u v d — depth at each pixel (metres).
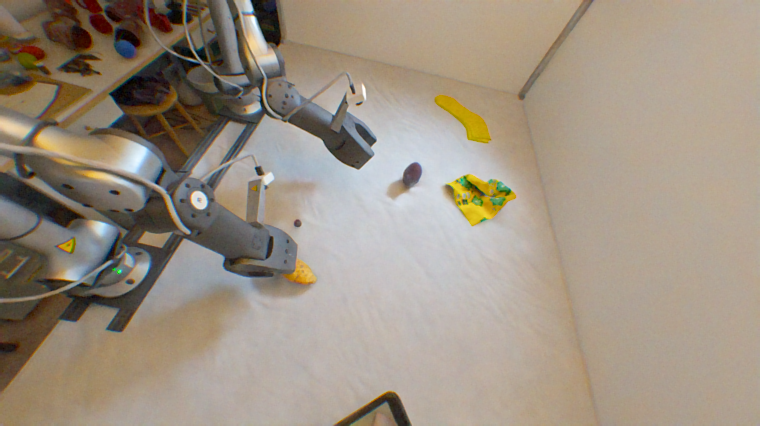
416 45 1.043
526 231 0.743
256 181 0.459
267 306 0.549
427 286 0.618
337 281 0.597
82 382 0.447
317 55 1.092
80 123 1.002
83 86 1.039
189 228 0.316
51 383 0.441
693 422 0.388
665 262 0.469
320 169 0.766
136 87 1.409
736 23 0.446
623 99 0.630
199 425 0.437
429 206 0.746
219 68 0.698
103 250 0.443
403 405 0.489
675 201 0.475
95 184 0.229
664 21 0.573
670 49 0.546
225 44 0.620
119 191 0.240
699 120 0.467
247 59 0.459
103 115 1.075
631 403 0.471
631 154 0.578
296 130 0.839
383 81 1.053
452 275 0.642
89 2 1.284
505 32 0.949
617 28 0.697
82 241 0.413
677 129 0.499
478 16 0.924
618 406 0.490
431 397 0.501
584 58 0.797
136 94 1.363
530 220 0.767
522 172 0.873
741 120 0.411
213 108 2.004
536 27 0.919
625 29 0.671
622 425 0.477
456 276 0.642
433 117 0.969
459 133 0.939
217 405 0.454
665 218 0.484
